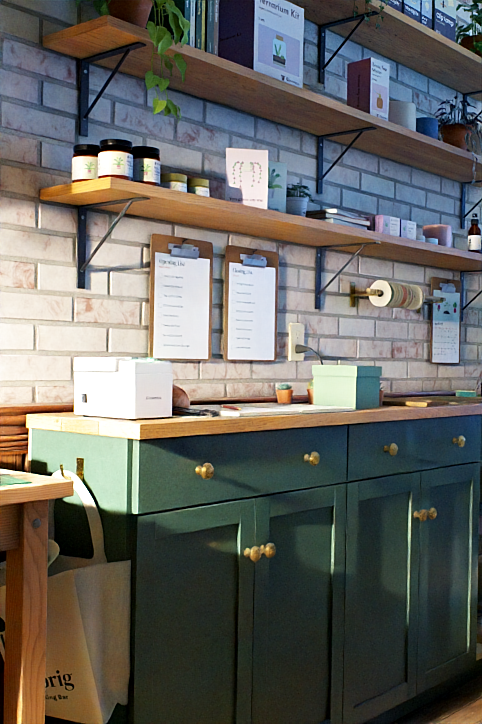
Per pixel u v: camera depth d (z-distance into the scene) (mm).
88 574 1781
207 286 2485
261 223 2394
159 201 2081
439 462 2710
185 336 2424
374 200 3113
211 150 2510
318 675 2287
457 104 3537
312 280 2860
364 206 3069
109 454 1849
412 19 2857
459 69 3270
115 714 1830
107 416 1910
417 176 3323
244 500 2053
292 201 2523
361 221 2697
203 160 2488
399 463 2542
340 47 2823
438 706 2778
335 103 2557
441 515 2740
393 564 2542
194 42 2182
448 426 2747
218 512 1990
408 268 3286
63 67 2129
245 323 2604
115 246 2255
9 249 2026
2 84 2005
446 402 2747
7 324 2025
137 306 2313
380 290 2979
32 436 2014
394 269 3217
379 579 2490
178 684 1917
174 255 2385
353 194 3020
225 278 2540
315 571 2271
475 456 2880
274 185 2454
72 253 2160
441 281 3441
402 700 2575
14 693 1539
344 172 2980
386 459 2492
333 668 2321
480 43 3220
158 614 1870
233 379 2593
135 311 2308
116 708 1829
